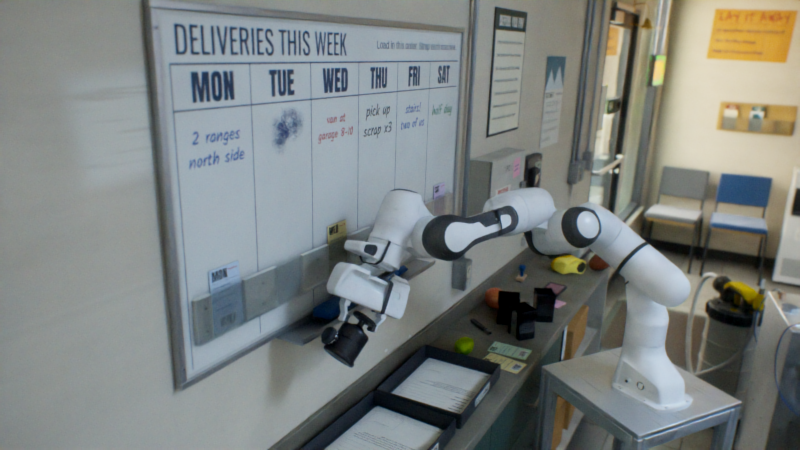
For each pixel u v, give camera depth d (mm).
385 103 1573
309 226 1382
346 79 1410
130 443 1063
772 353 2652
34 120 831
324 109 1358
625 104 4480
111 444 1029
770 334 2717
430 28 1700
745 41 5381
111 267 972
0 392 853
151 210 1020
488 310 2356
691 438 3144
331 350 1304
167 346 1099
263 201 1236
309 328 1387
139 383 1058
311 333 1342
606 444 3073
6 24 781
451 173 1994
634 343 1747
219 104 1093
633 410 1684
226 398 1257
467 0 1912
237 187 1166
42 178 853
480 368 1898
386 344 1828
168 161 1011
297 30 1238
